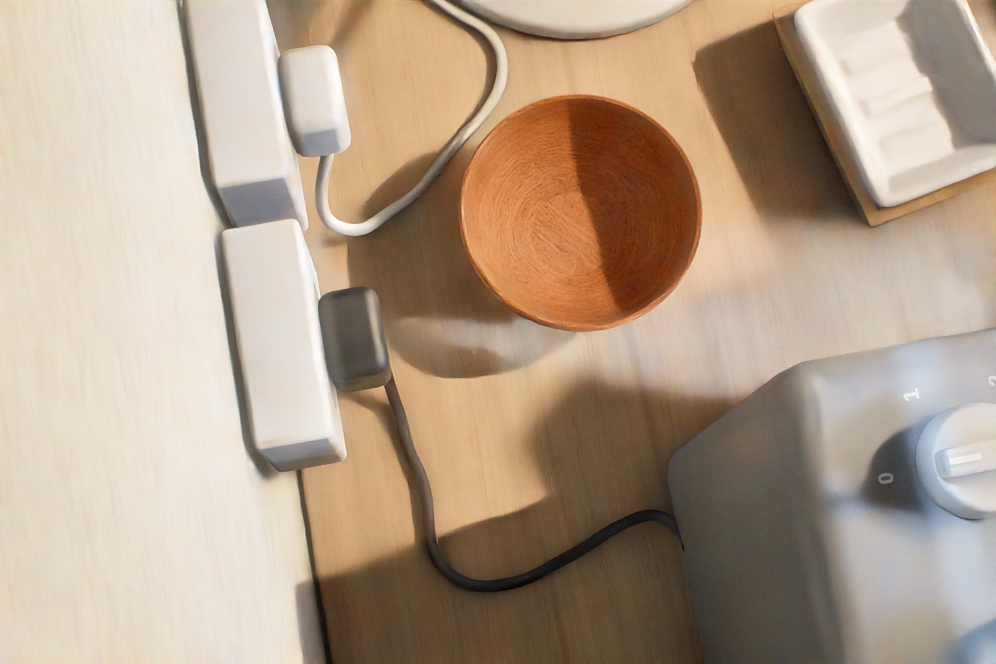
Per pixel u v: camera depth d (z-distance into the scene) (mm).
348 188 800
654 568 768
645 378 786
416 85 811
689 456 689
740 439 572
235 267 563
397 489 771
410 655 756
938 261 802
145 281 390
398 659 756
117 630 283
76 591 256
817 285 798
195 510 407
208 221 567
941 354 515
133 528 316
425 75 812
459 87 812
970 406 494
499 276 764
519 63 815
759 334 792
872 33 800
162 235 436
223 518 461
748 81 817
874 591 497
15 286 250
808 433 508
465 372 783
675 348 789
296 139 609
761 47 821
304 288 562
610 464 777
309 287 565
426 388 781
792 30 784
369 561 764
